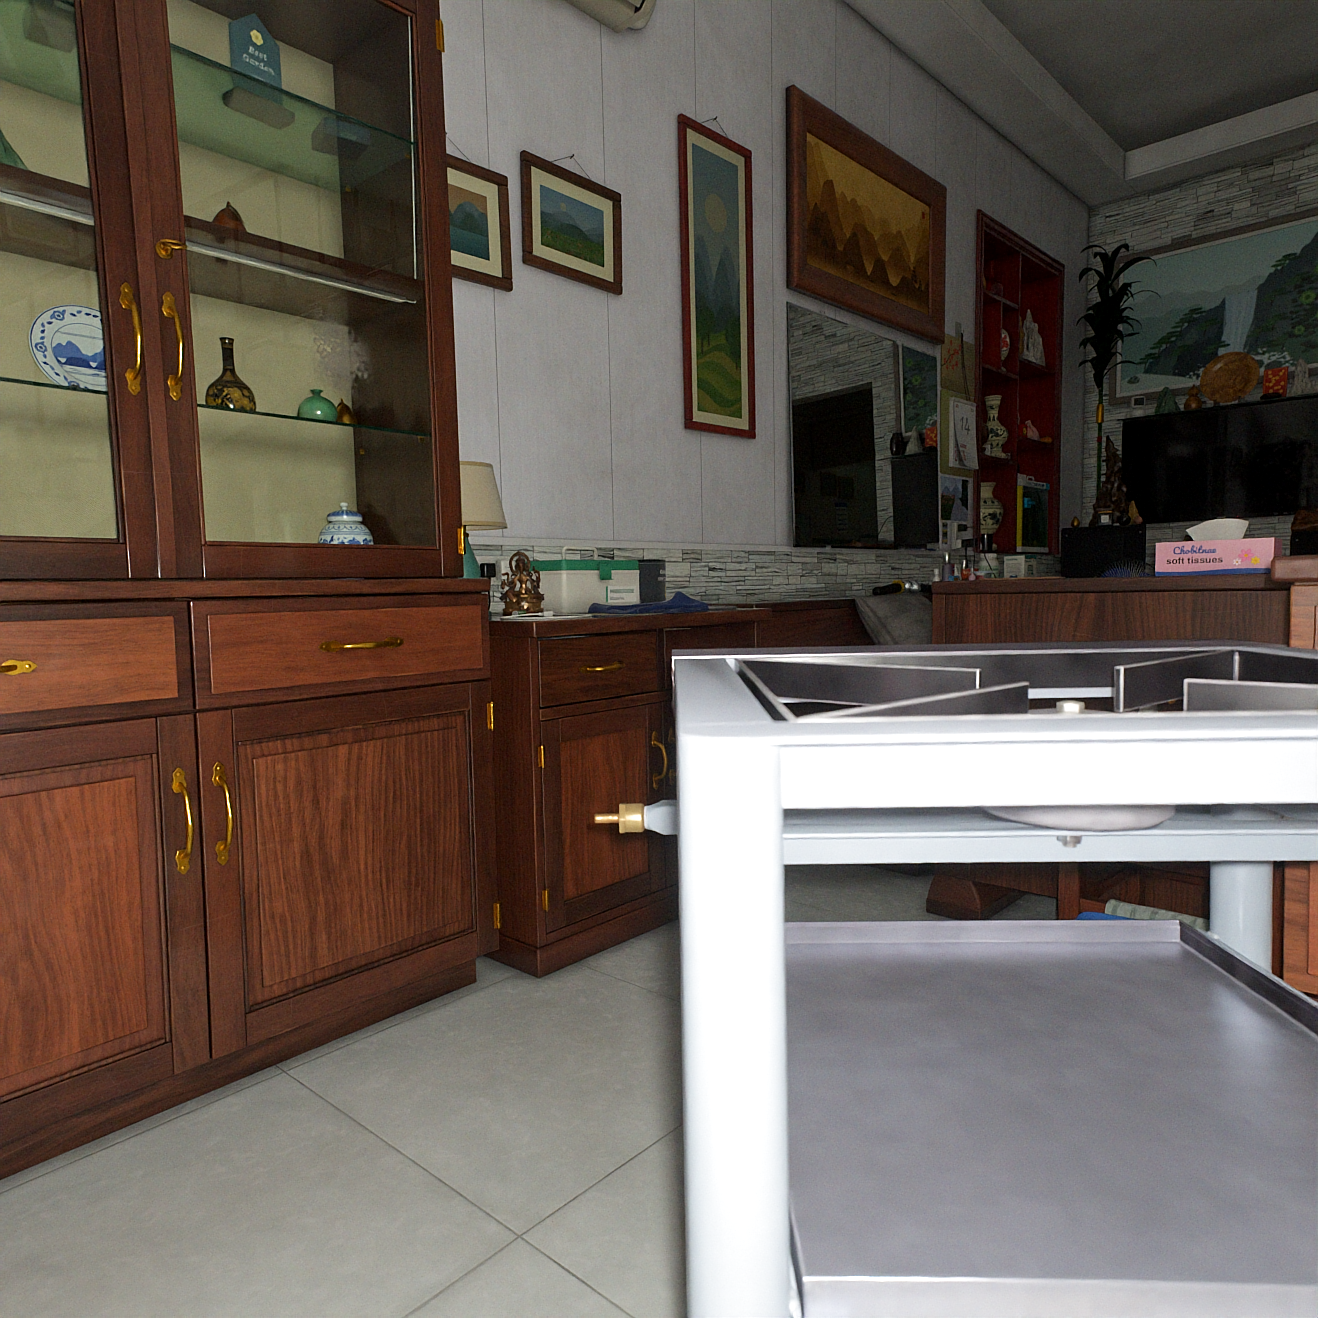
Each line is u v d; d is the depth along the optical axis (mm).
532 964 1891
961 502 4339
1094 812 624
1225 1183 597
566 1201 1210
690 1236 464
